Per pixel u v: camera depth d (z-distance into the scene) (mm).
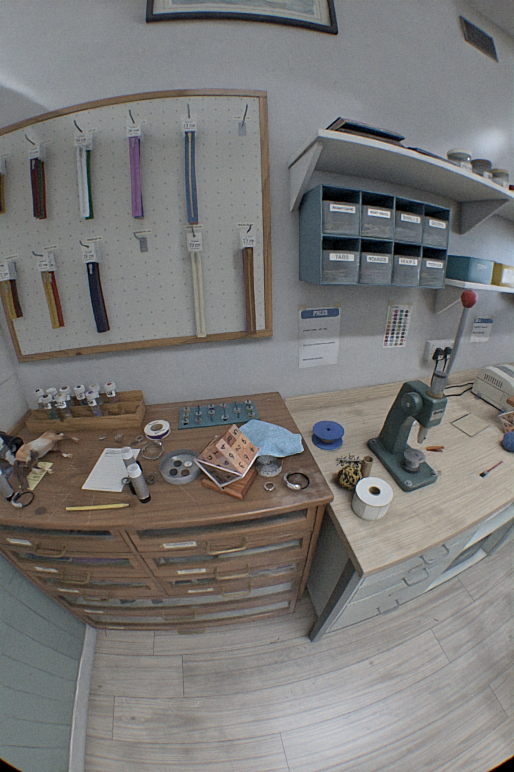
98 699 480
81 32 344
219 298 749
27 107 415
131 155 511
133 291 694
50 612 559
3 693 218
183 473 559
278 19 415
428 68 525
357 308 860
